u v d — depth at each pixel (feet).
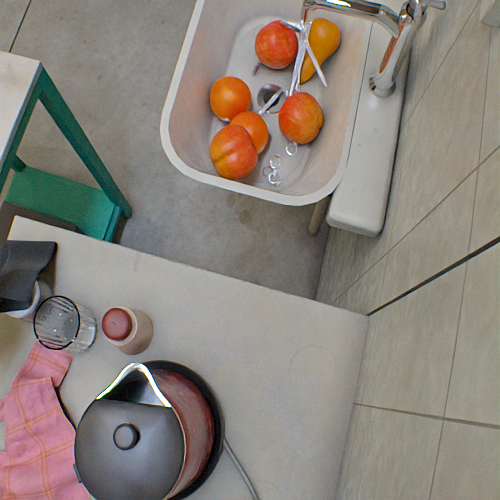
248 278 5.361
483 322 1.181
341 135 2.738
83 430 1.683
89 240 2.567
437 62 2.166
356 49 2.870
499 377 1.037
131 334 2.195
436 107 2.041
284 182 3.106
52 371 2.408
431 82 2.209
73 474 2.248
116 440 1.607
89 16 6.041
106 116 5.751
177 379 2.145
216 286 2.519
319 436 2.369
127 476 1.642
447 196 1.669
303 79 3.198
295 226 5.480
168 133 2.691
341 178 2.639
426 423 1.398
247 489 2.318
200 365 2.439
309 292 5.331
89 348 2.453
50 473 2.213
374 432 1.910
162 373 2.123
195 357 2.447
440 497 1.179
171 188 5.567
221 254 5.414
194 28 2.828
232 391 2.413
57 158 5.643
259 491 2.316
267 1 3.274
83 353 2.448
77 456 1.668
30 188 5.050
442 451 1.239
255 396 2.409
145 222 5.486
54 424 2.289
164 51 5.930
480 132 1.468
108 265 2.540
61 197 5.030
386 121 2.710
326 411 2.394
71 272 2.532
